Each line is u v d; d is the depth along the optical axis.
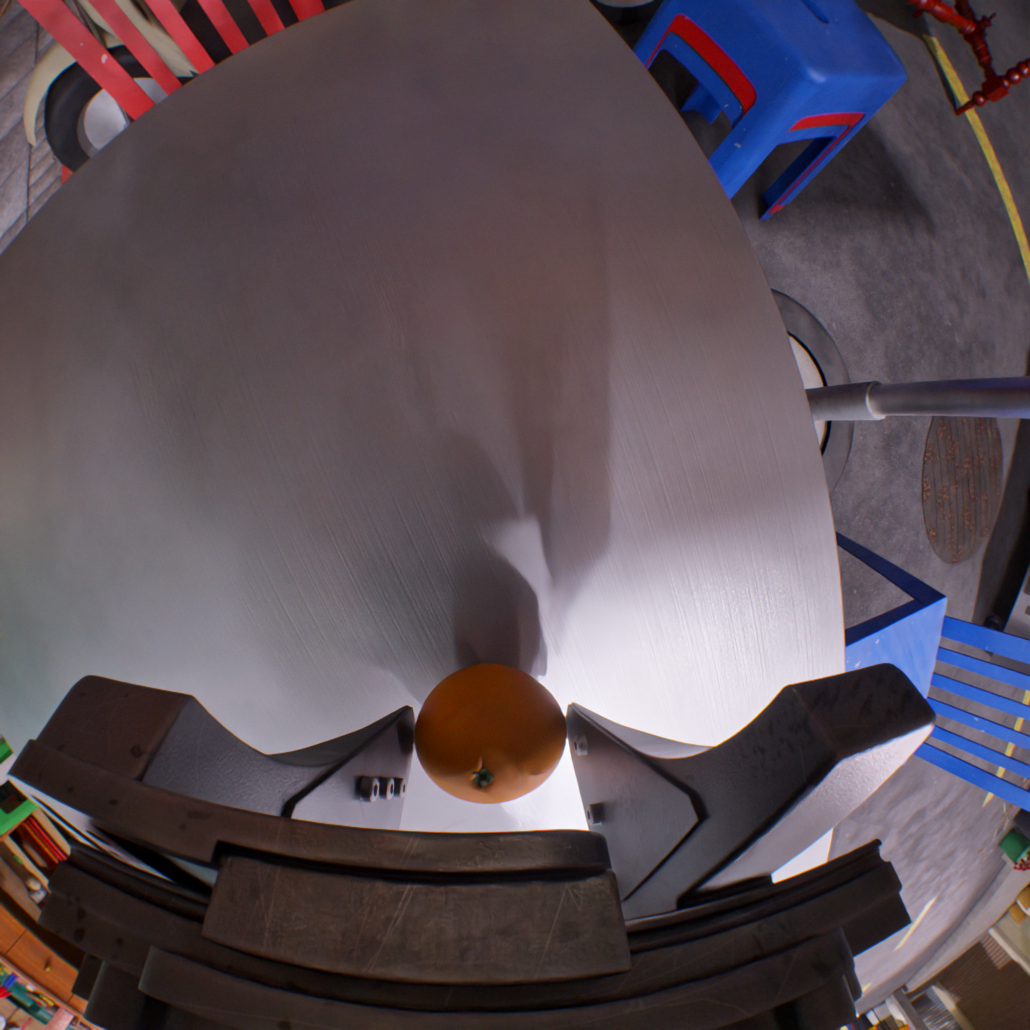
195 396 0.136
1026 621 0.777
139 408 0.136
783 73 0.267
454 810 0.176
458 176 0.123
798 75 0.254
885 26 0.508
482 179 0.123
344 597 0.153
